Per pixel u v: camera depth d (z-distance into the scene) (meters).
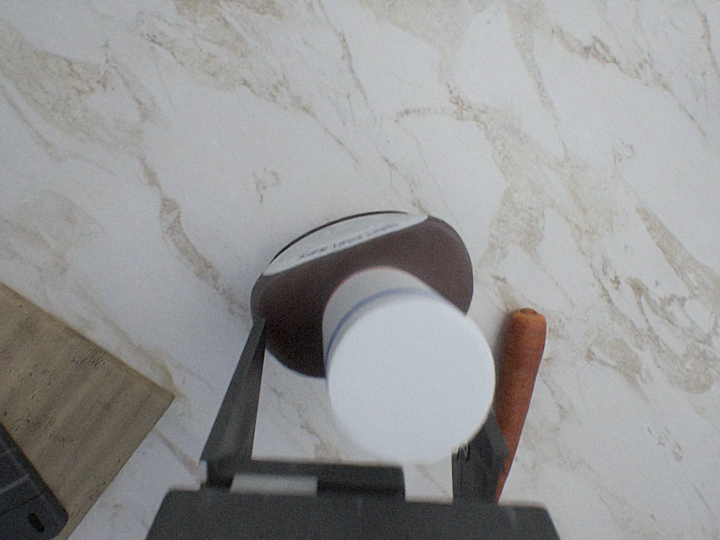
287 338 0.203
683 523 0.413
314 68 0.328
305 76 0.329
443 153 0.345
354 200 0.345
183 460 0.363
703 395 0.396
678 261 0.375
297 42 0.325
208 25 0.318
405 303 0.113
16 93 0.314
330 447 0.372
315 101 0.332
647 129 0.357
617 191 0.362
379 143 0.340
